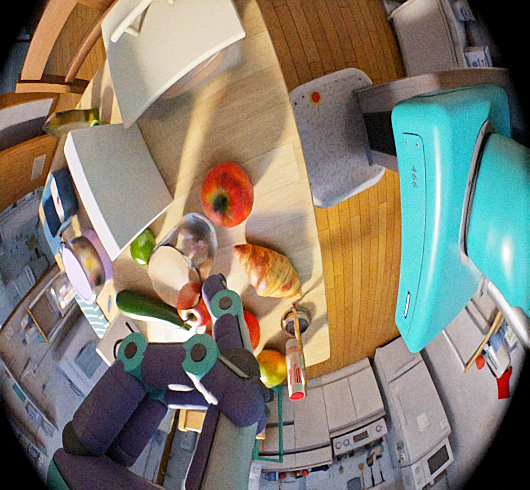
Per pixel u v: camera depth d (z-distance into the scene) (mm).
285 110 196
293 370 289
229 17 99
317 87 527
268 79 182
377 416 995
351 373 1500
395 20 397
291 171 225
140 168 192
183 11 94
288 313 315
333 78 505
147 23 94
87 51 198
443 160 74
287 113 197
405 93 266
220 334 64
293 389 261
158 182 223
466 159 63
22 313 473
